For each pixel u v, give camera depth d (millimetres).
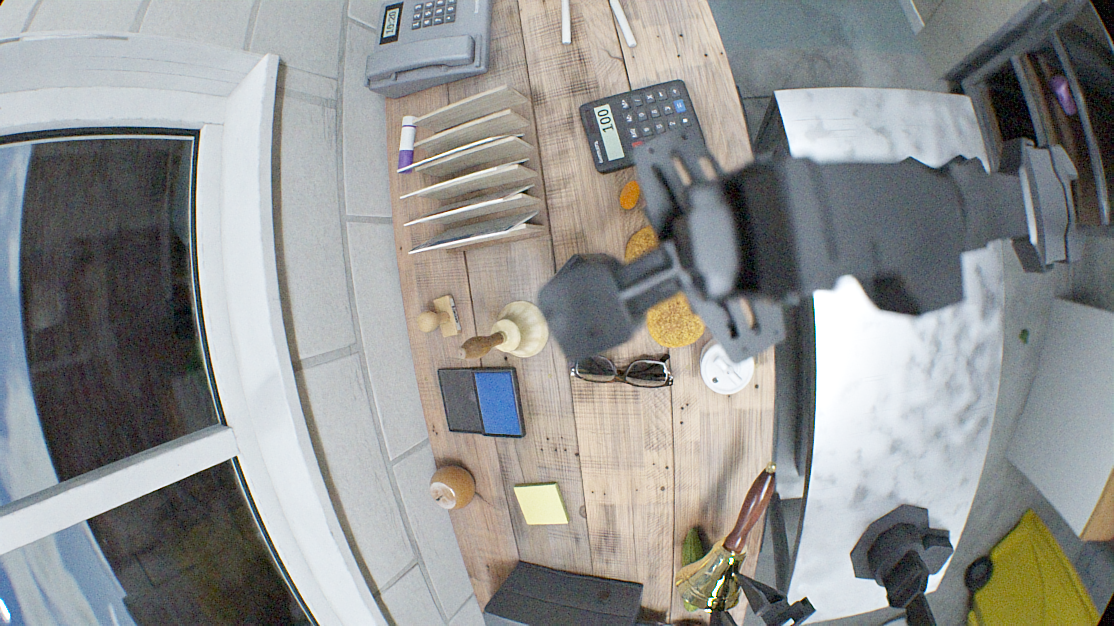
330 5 482
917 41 765
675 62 447
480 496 677
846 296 538
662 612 579
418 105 602
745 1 1048
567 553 629
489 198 491
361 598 469
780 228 122
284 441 453
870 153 477
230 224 441
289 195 468
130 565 1508
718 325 236
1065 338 501
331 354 534
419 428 694
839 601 578
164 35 221
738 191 169
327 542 464
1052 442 471
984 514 843
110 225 1859
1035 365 703
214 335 448
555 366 581
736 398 490
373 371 608
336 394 533
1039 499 615
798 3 962
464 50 497
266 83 386
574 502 606
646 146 228
